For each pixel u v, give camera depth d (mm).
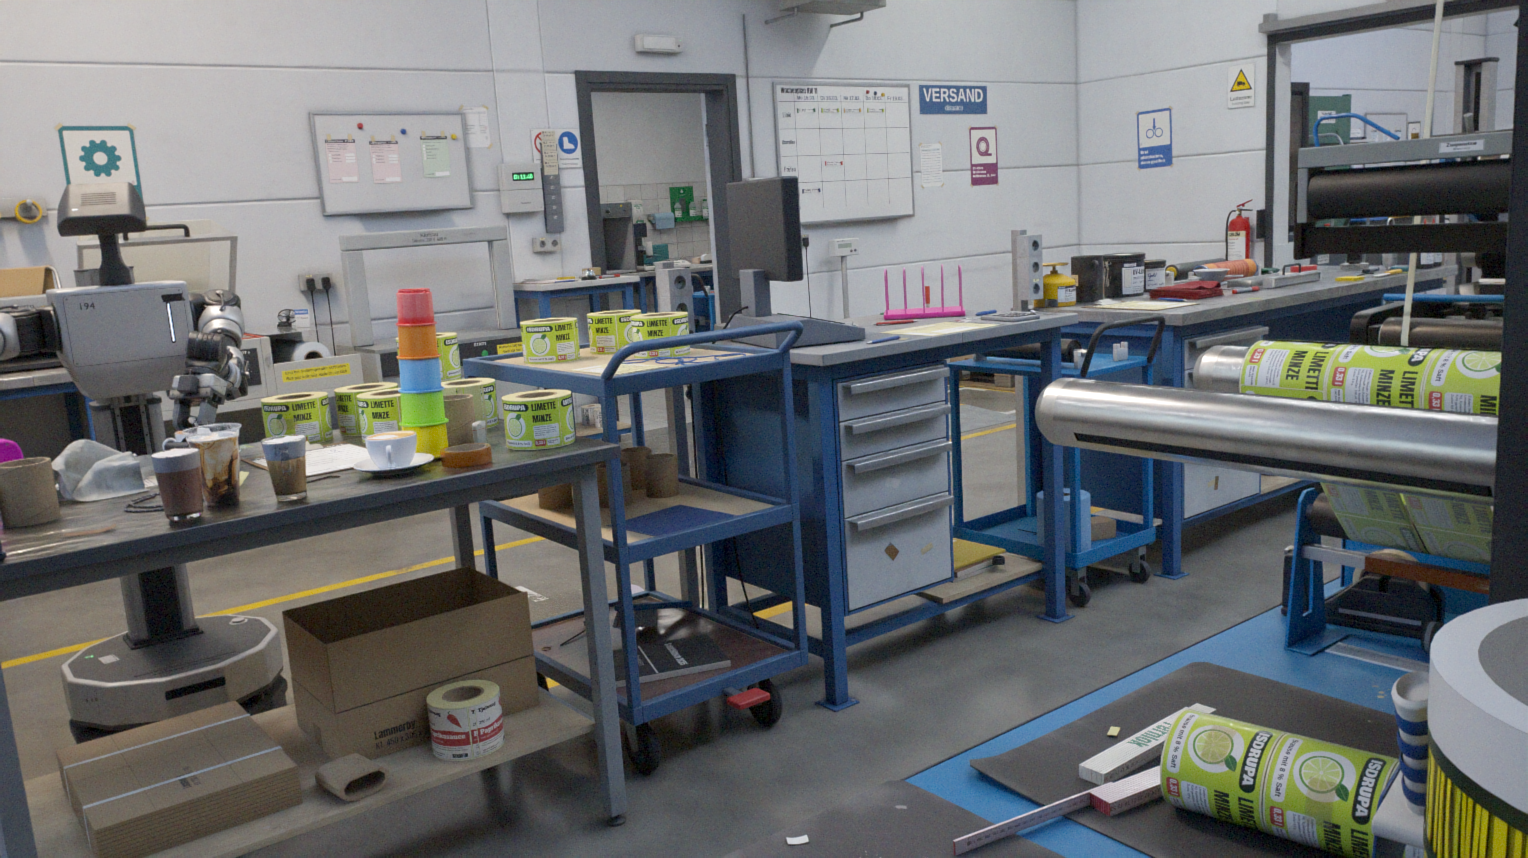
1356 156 1521
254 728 2504
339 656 2438
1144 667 1672
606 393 2592
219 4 5572
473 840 2610
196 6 5514
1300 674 1616
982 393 8114
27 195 5189
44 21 5158
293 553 5099
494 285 6236
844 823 1294
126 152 5402
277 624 4167
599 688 2566
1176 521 4034
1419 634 1706
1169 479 4008
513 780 2881
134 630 3211
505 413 2495
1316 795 1149
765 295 3253
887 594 3247
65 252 5300
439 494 2292
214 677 3032
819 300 8009
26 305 4835
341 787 2300
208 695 3028
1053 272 4340
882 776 2784
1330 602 1781
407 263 6254
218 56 5594
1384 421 1016
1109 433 1227
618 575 2675
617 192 12194
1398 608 1719
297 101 5831
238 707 2624
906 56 8252
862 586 3186
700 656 3006
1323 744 1188
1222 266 4804
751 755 2934
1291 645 1707
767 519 2908
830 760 2881
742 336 2697
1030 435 4337
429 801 2802
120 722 2966
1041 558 3873
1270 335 5146
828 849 1244
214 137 5621
